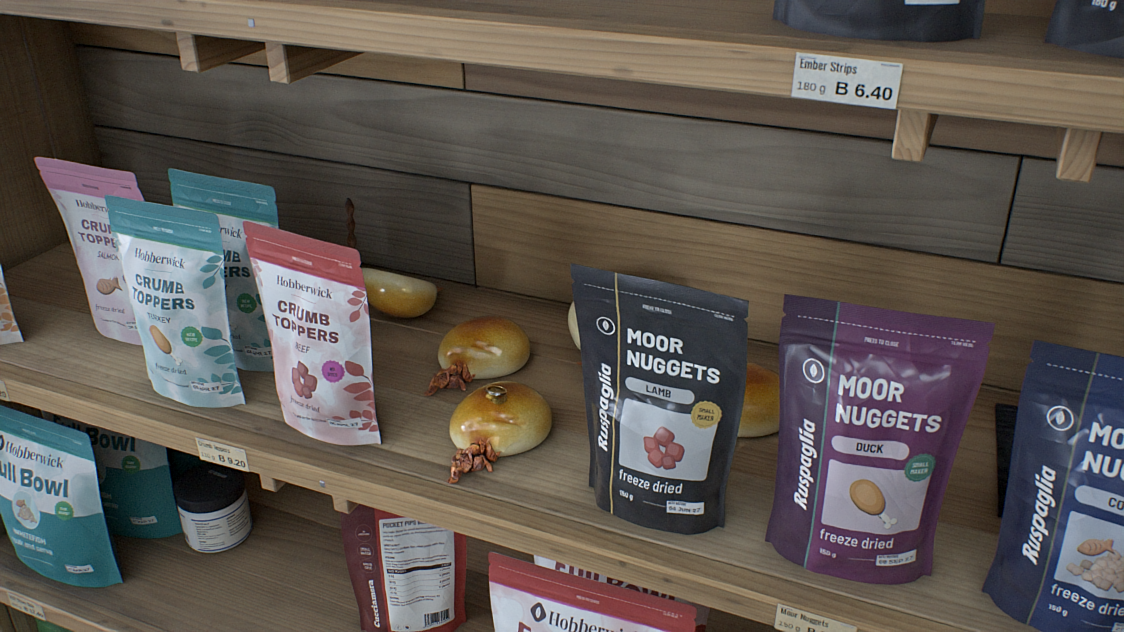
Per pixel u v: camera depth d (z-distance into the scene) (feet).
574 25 2.197
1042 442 2.369
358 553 3.937
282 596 4.318
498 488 3.065
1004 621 2.571
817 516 2.616
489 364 3.563
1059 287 3.269
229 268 3.490
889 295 3.515
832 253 3.531
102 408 3.481
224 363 3.399
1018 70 1.849
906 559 2.644
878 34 2.048
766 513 2.951
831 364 2.501
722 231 3.664
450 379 3.552
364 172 4.206
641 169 3.685
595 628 3.320
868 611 2.605
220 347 3.369
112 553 4.318
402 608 3.987
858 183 3.384
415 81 3.908
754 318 3.770
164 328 3.326
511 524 2.924
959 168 3.230
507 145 3.869
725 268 3.726
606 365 2.804
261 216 3.429
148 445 4.429
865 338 2.473
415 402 3.486
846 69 1.964
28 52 4.355
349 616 4.212
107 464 4.485
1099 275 3.204
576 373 3.644
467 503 3.003
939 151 3.232
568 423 3.367
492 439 3.164
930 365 2.441
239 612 4.238
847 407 2.488
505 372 3.600
